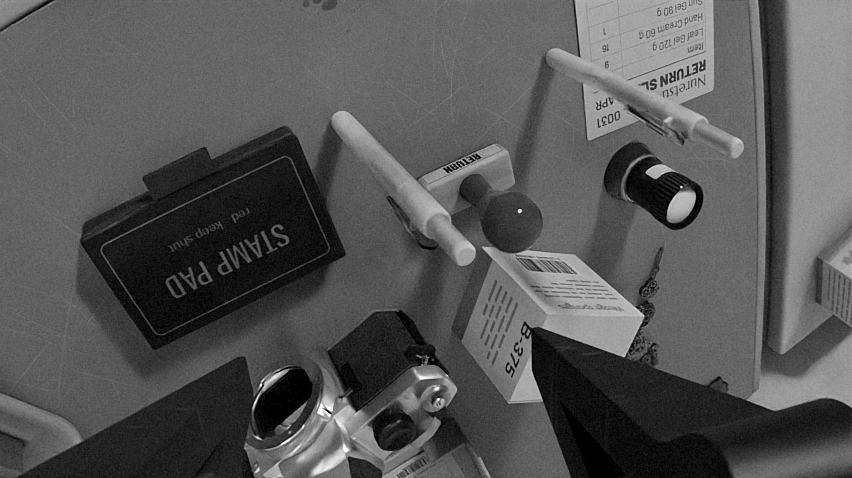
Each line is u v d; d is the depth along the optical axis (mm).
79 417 353
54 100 274
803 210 547
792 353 699
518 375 371
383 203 371
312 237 341
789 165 512
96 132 289
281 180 320
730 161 474
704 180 471
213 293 333
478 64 354
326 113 332
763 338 674
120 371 351
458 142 372
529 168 400
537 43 362
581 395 111
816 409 72
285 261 341
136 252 305
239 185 312
